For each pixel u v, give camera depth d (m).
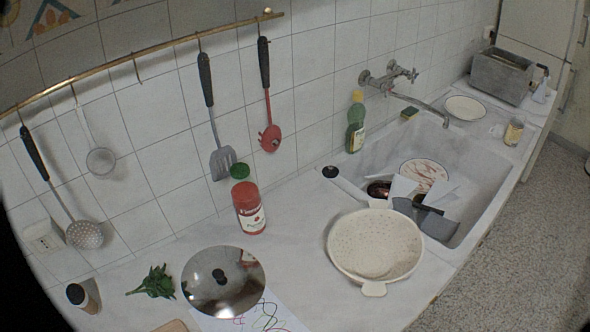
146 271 0.626
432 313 1.277
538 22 1.601
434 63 1.375
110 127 0.521
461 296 1.344
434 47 1.317
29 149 0.335
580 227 1.580
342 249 0.723
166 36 0.546
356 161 1.129
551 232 1.616
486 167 1.139
